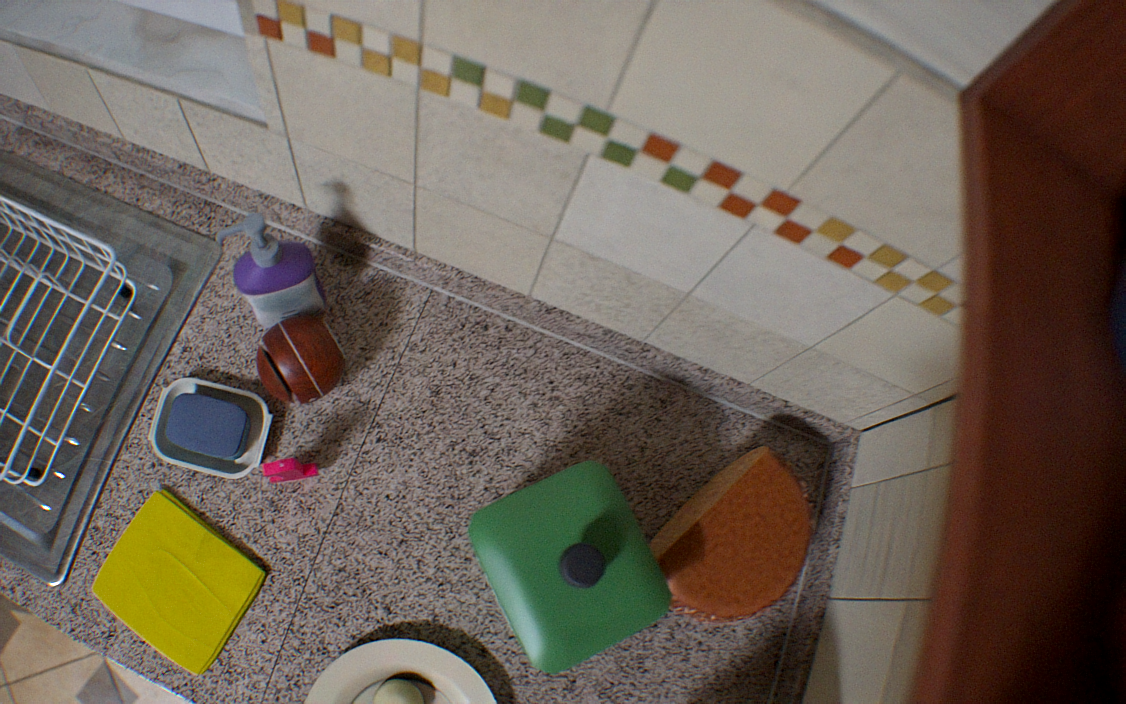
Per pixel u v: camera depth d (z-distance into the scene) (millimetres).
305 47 488
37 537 600
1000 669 206
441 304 817
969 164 312
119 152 744
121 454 660
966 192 308
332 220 768
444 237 723
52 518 615
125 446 665
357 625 667
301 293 693
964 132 325
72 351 684
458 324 814
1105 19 240
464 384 790
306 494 702
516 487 762
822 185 459
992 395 248
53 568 592
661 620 746
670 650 735
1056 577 226
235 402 712
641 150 494
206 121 640
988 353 255
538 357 823
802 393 793
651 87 430
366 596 681
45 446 639
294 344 658
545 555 581
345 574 683
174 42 613
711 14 358
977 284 276
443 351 797
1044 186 310
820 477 857
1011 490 234
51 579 585
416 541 715
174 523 643
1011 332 263
